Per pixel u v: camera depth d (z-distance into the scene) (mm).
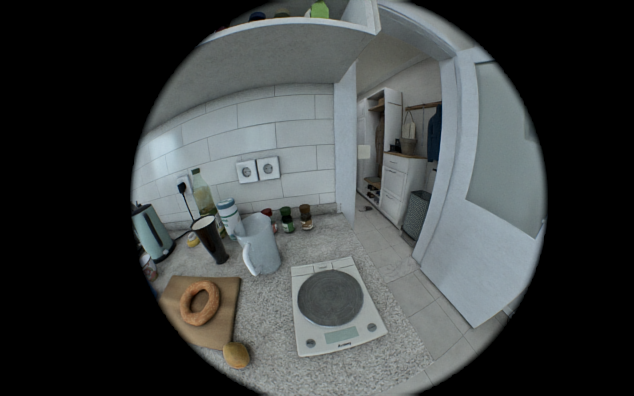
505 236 412
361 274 316
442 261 925
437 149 1237
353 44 176
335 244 426
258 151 432
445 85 639
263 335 157
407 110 1633
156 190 291
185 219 409
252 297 232
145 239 157
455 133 717
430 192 1573
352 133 496
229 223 379
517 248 318
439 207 996
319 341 155
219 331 122
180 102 183
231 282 241
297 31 123
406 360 113
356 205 2684
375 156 2676
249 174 450
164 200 329
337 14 174
